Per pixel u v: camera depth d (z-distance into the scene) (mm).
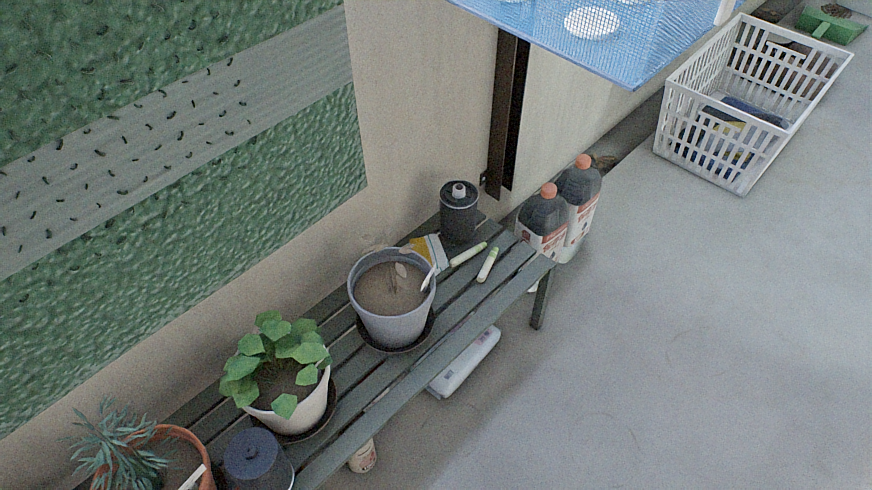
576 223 1396
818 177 1722
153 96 137
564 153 1729
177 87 141
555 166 1733
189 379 1034
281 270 1057
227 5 138
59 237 138
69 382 163
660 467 1190
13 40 111
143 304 167
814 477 1179
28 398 155
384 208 1191
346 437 982
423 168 1217
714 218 1619
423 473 1181
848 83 2014
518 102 1285
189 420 1000
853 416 1260
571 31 582
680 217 1621
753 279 1488
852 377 1317
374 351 1084
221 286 187
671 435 1232
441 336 1106
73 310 151
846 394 1292
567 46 611
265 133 168
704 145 1642
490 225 1281
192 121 149
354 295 1030
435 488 1163
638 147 1803
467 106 1212
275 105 165
